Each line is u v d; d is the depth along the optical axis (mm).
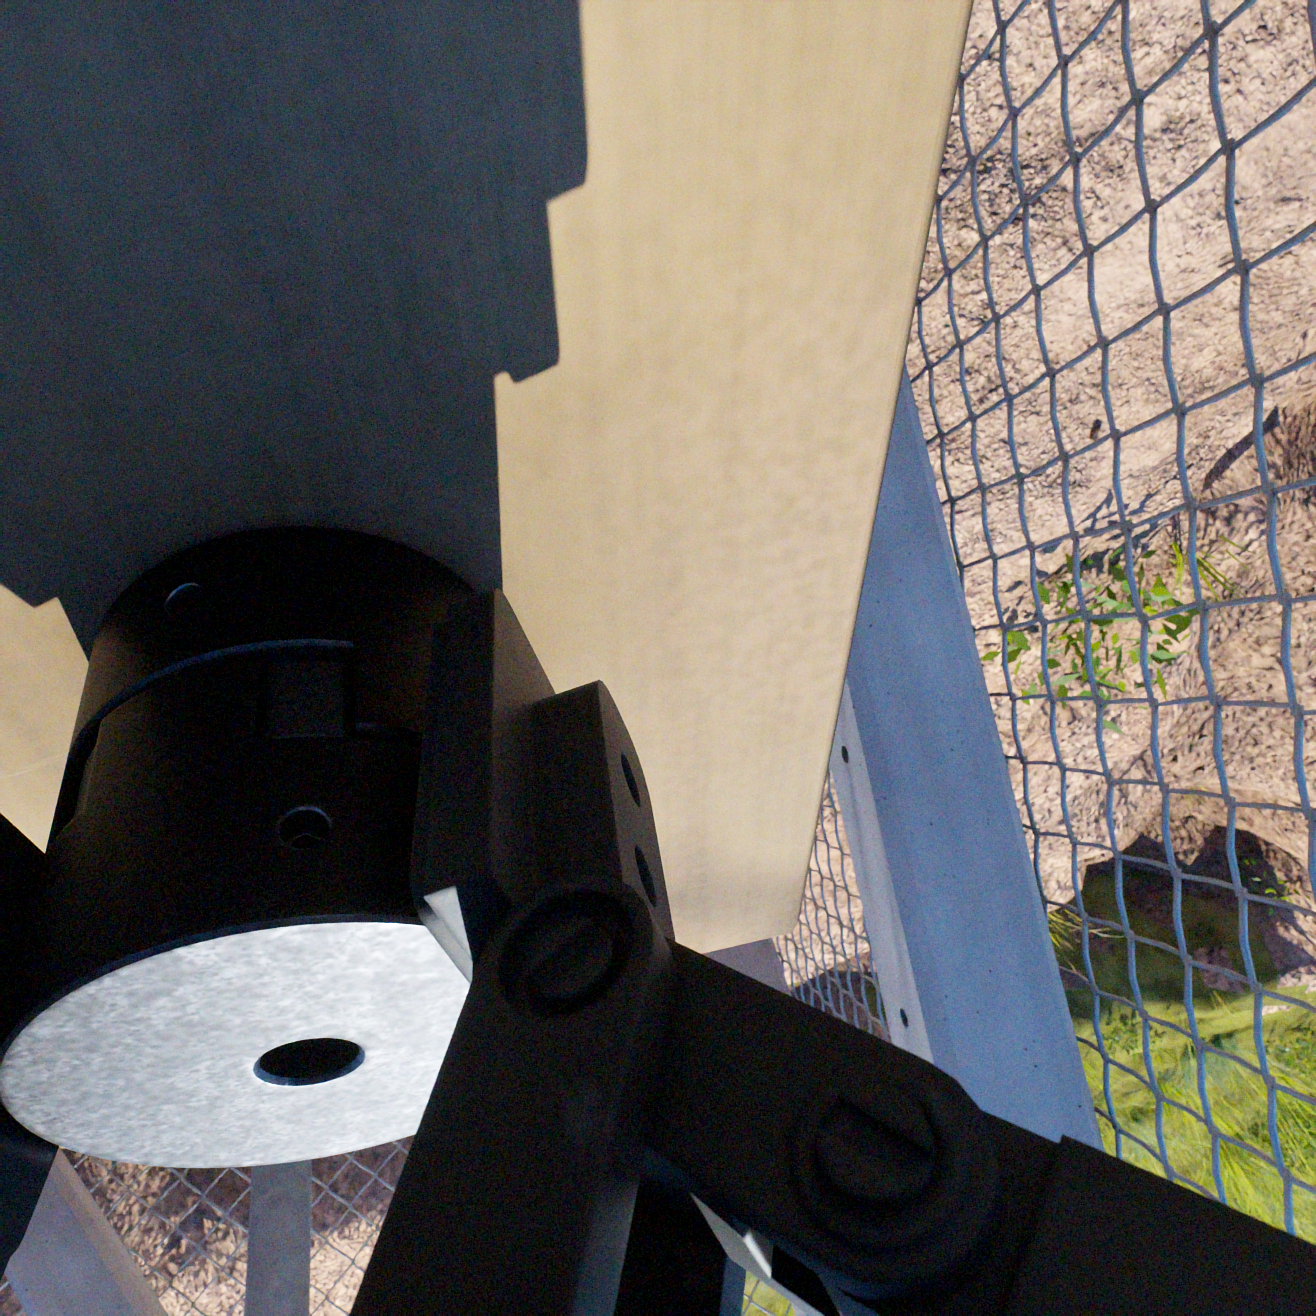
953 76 100
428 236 97
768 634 152
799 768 180
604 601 139
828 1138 51
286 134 88
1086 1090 667
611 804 79
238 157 89
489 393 111
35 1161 96
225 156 88
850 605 152
